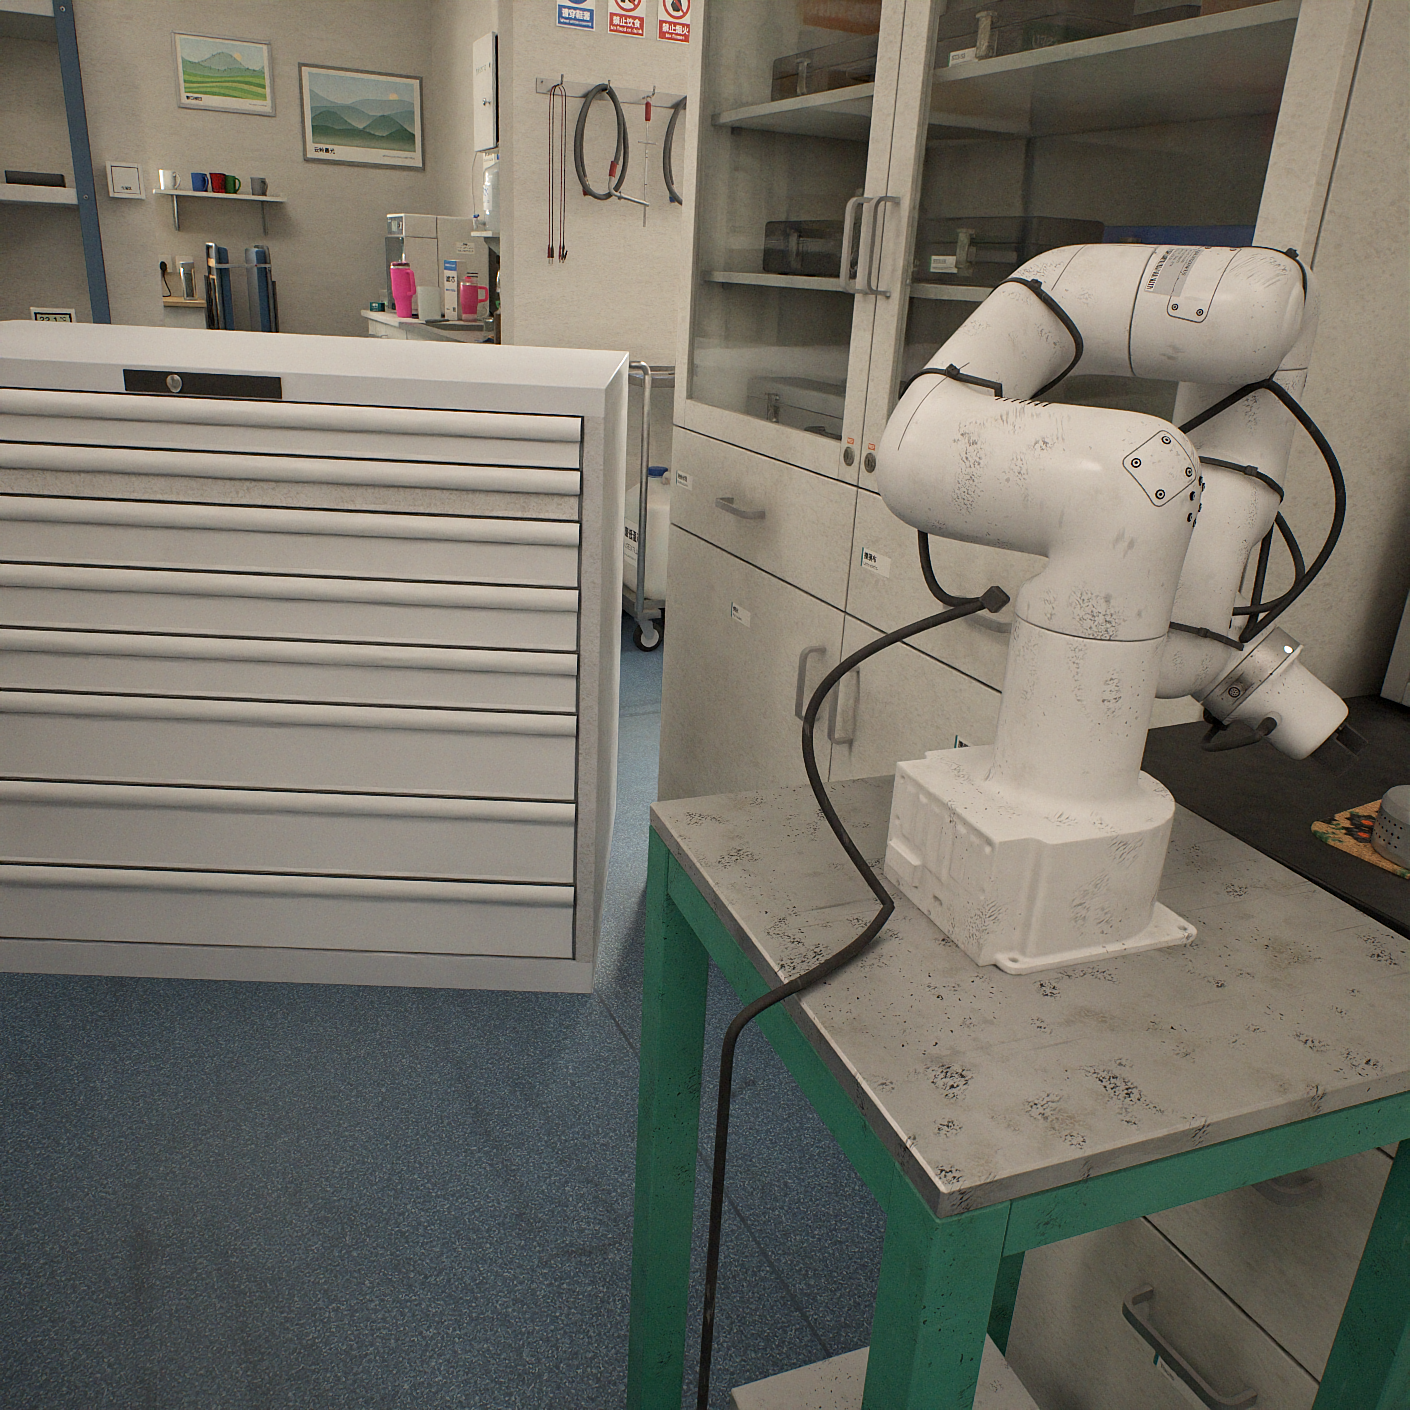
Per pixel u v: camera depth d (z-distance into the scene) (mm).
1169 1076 540
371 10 6405
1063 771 620
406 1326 1343
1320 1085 539
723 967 685
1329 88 923
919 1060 542
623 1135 1655
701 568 2072
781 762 1878
